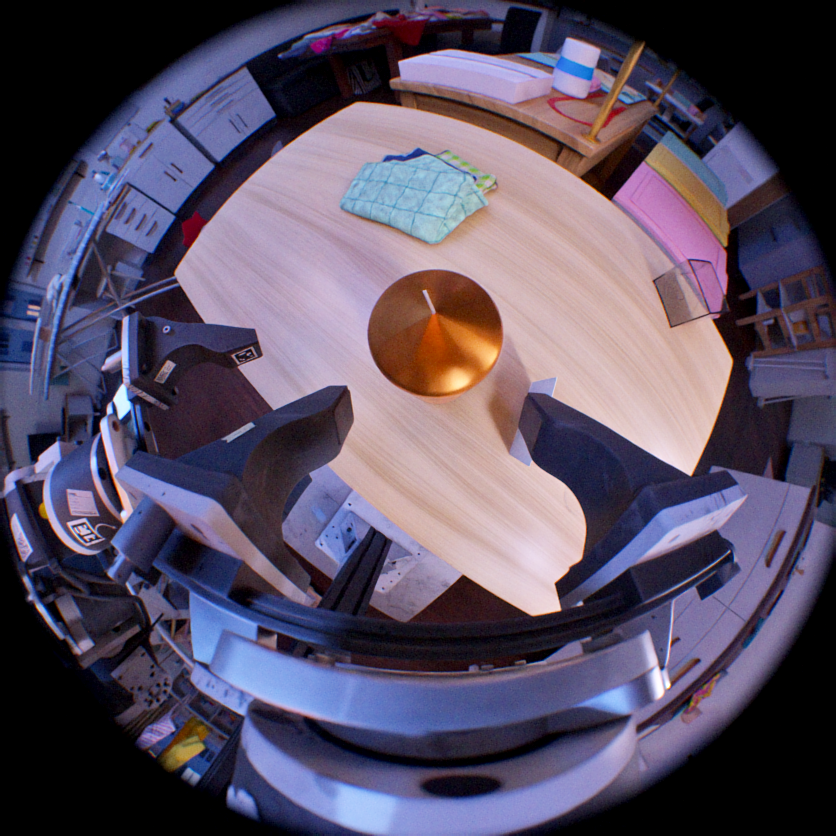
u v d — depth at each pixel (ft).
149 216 2.420
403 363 0.355
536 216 0.741
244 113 2.134
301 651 0.540
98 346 3.581
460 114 0.816
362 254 0.804
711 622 0.838
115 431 0.172
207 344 0.291
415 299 0.329
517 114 0.613
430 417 0.806
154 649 2.840
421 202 0.660
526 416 0.302
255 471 0.177
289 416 0.232
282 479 0.224
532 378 0.775
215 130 2.017
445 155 0.739
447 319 0.316
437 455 0.809
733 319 2.476
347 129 0.782
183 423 3.572
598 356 0.749
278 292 0.837
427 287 0.335
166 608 2.057
